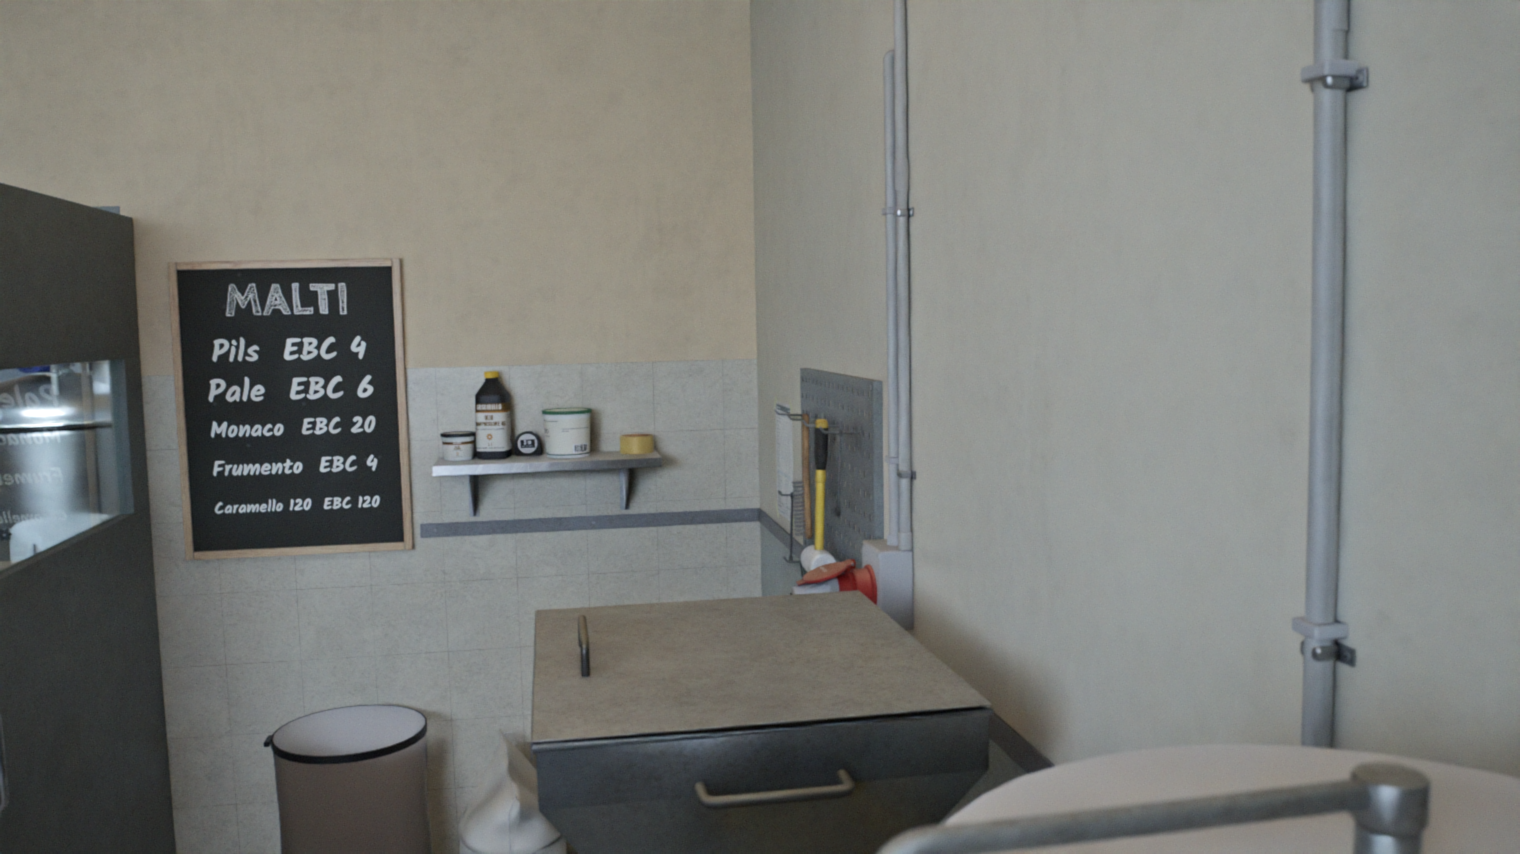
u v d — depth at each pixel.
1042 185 1.401
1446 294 0.768
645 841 1.144
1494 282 0.727
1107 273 1.246
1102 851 0.495
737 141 3.314
